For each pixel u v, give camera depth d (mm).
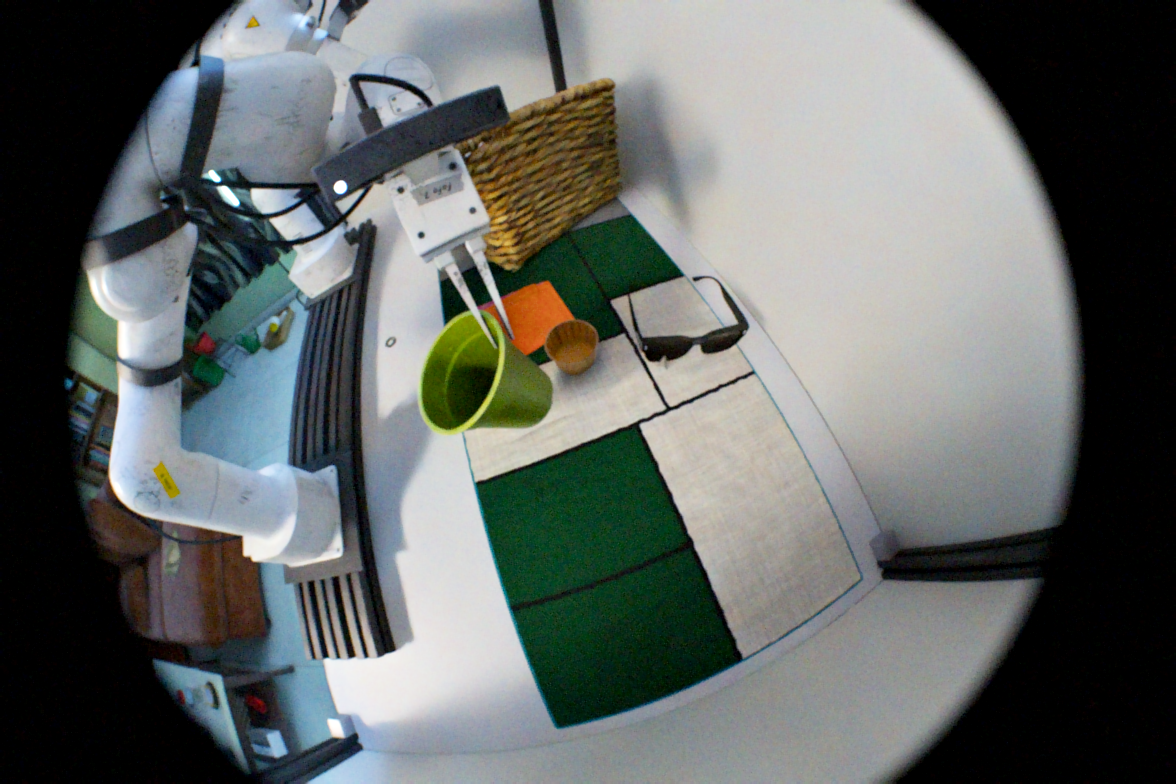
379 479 410
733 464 359
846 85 144
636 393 419
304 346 515
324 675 809
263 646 850
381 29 405
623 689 258
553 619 306
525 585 328
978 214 98
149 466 122
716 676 249
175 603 572
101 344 945
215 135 85
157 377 161
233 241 1307
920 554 206
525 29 532
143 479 113
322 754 162
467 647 297
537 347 459
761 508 329
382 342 531
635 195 630
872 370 260
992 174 74
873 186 178
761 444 363
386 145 136
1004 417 115
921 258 163
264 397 1571
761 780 95
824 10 108
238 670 661
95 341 879
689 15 232
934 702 64
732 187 365
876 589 244
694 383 414
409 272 614
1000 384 116
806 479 333
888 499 265
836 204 227
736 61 230
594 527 350
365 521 373
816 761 87
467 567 344
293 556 276
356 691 265
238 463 1367
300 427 426
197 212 122
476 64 580
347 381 454
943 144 98
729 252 443
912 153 127
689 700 241
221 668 648
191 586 620
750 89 241
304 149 150
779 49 175
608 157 535
